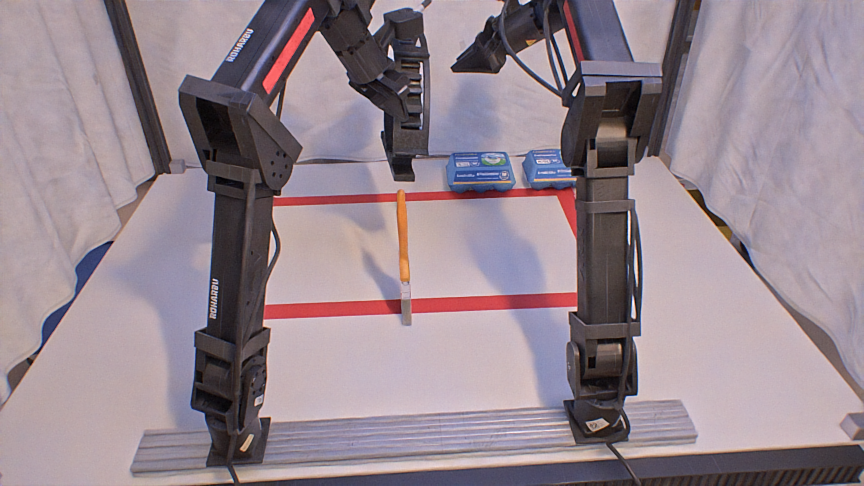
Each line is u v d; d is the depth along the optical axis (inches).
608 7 27.25
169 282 42.41
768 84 42.20
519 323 38.65
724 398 33.44
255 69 24.03
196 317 39.32
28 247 37.32
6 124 35.76
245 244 24.37
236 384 25.90
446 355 36.32
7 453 30.74
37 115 39.46
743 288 41.48
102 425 32.16
